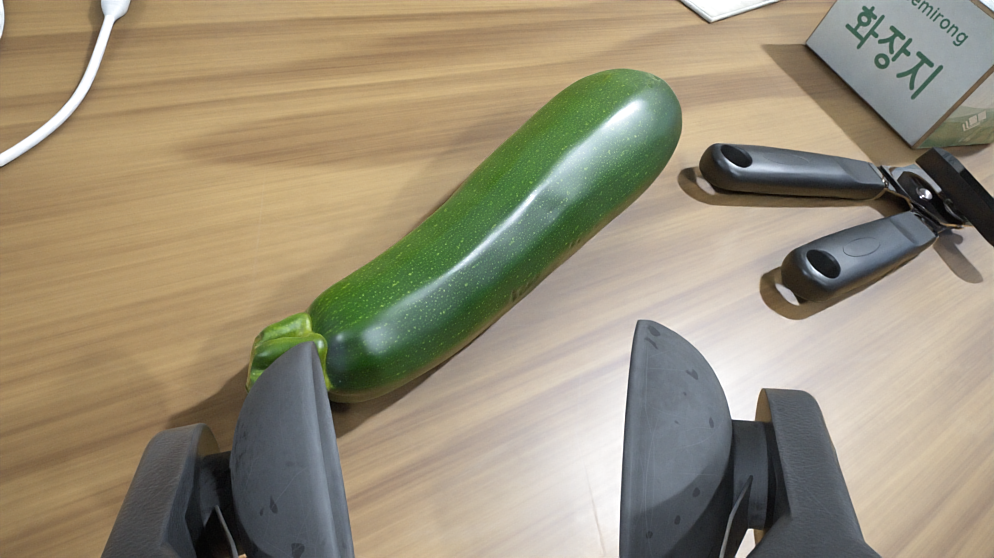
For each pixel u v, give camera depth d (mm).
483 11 348
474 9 347
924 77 396
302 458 72
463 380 201
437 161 261
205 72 251
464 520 174
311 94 263
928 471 239
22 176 197
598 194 216
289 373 80
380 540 164
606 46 367
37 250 183
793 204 325
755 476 78
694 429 73
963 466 246
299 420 74
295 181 231
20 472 148
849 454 232
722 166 295
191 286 192
